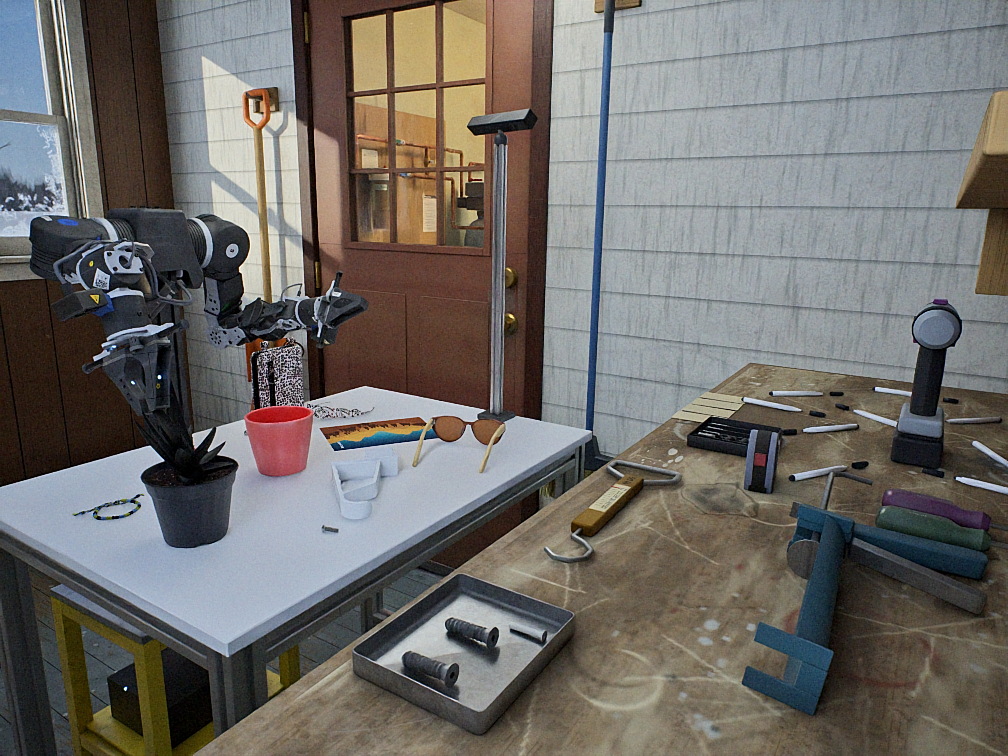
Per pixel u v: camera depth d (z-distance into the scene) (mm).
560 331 1954
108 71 2536
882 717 478
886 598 630
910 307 1479
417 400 1582
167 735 1325
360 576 841
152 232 1259
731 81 1589
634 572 668
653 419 1849
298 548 877
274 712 473
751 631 576
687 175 1682
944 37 1363
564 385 1979
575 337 1931
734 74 1583
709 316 1717
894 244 1474
